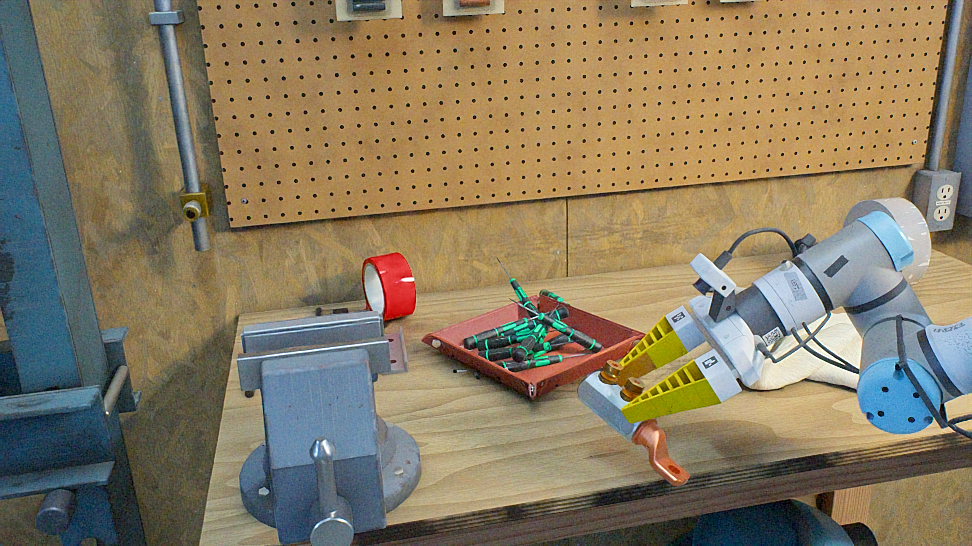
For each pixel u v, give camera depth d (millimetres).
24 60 832
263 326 733
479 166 1292
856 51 1365
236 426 979
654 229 1419
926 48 1391
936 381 675
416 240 1334
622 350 1091
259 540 778
